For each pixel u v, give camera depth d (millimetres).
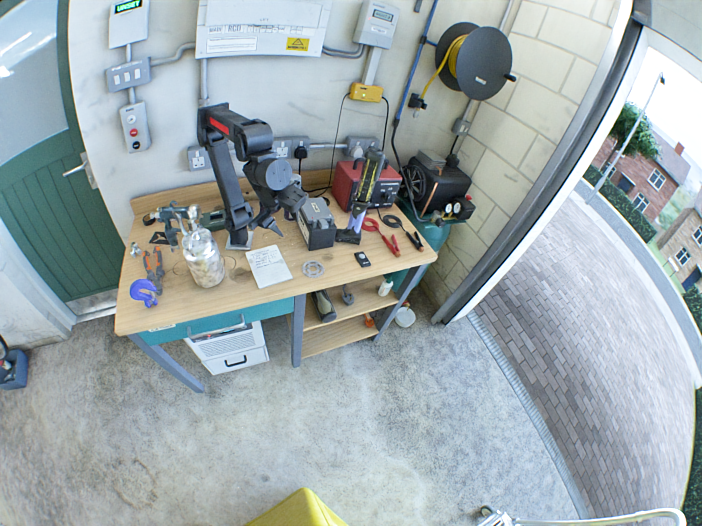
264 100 717
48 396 638
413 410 1301
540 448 1196
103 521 381
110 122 467
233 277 690
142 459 748
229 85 616
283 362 1334
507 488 1009
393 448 1139
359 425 1195
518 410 1382
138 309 541
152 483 688
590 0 275
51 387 685
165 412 961
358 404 1271
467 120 1139
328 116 874
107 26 220
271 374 1273
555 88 683
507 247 1179
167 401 1001
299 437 1090
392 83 845
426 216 1163
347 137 978
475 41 601
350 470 1027
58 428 569
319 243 809
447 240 1580
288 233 852
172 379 1086
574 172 797
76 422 668
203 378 1149
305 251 815
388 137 1067
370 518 865
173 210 472
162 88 501
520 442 1225
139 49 354
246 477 888
